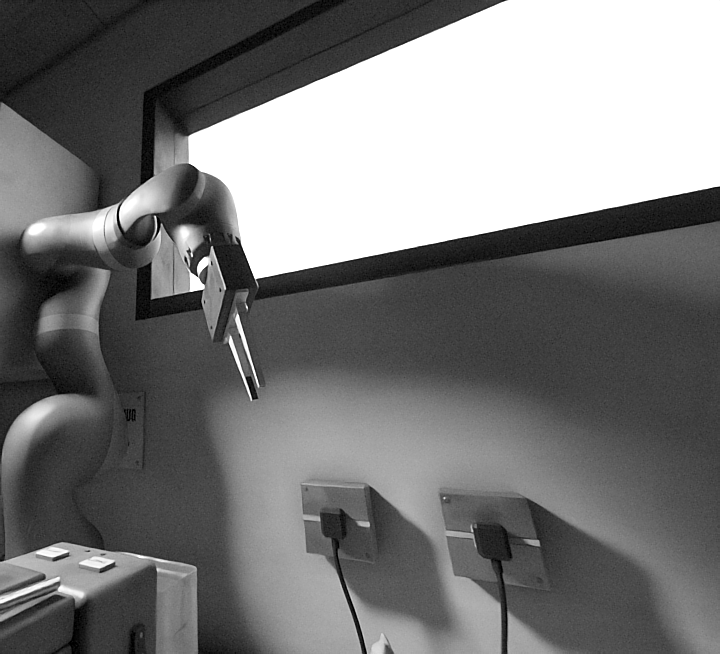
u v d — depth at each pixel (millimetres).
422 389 639
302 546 668
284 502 701
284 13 1015
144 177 1119
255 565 698
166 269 1077
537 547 491
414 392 644
